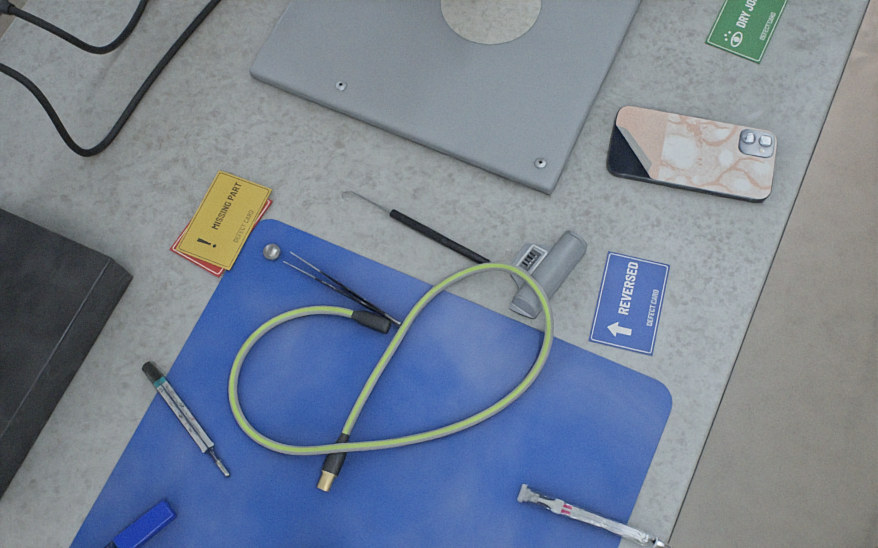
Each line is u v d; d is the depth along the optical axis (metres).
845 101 1.821
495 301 0.762
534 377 0.731
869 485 1.578
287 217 0.793
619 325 0.752
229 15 0.862
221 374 0.747
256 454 0.725
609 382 0.735
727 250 0.771
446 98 0.808
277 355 0.751
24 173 0.814
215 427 0.733
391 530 0.703
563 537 0.697
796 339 1.666
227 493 0.715
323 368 0.746
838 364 1.648
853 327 1.670
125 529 0.697
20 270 0.725
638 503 0.706
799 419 1.618
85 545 0.706
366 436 0.727
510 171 0.784
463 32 0.829
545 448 0.720
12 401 0.691
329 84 0.816
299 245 0.782
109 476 0.722
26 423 0.706
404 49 0.826
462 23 0.832
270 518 0.708
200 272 0.778
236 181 0.802
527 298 0.735
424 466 0.718
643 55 0.835
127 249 0.787
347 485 0.715
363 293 0.766
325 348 0.751
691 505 1.576
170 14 0.864
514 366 0.742
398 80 0.815
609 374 0.738
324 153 0.812
